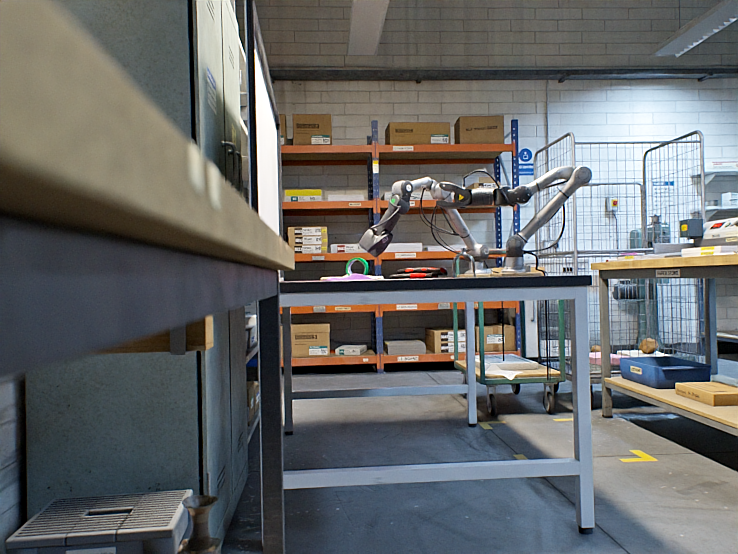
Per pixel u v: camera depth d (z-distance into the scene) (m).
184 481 1.759
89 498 1.646
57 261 0.226
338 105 6.080
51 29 0.143
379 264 5.453
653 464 2.725
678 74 6.160
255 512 2.257
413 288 1.956
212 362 1.876
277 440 1.293
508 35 6.204
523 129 6.209
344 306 5.432
